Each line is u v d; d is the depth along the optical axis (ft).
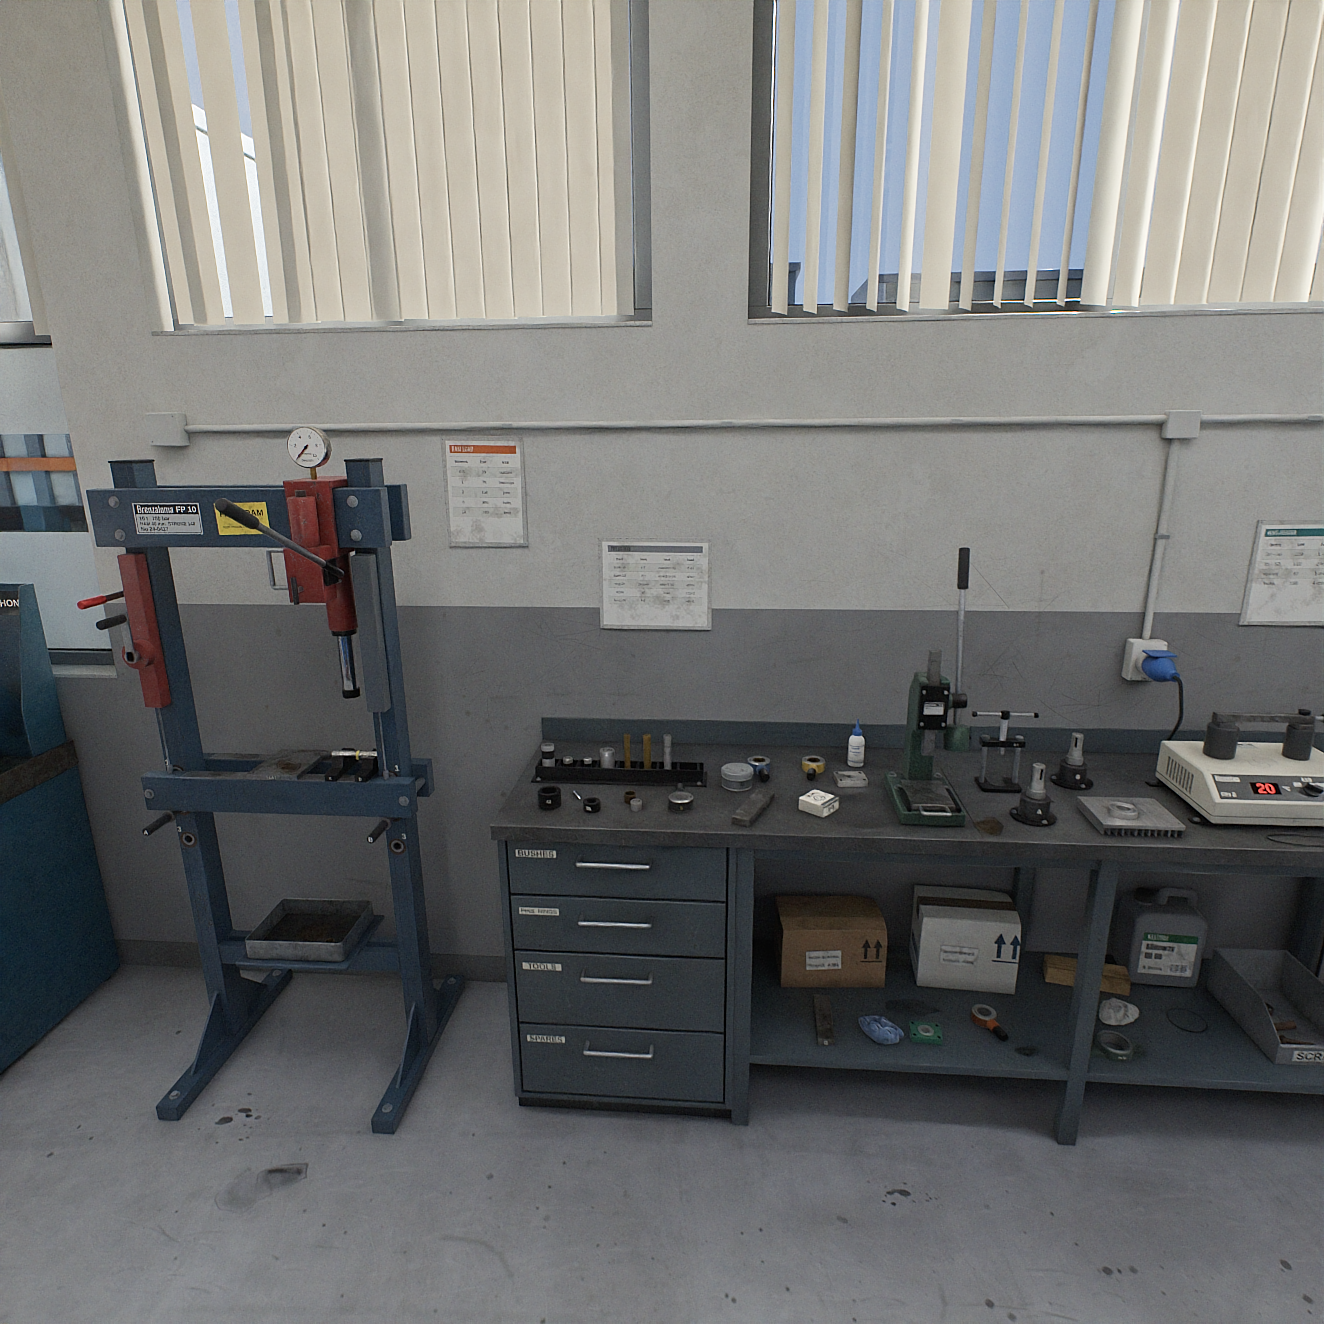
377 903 9.056
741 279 7.059
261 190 7.332
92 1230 6.379
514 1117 7.386
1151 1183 6.686
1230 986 7.498
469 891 8.917
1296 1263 6.041
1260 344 6.862
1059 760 7.681
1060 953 8.391
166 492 6.583
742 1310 5.757
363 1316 5.742
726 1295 5.857
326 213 7.348
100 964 9.104
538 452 7.596
